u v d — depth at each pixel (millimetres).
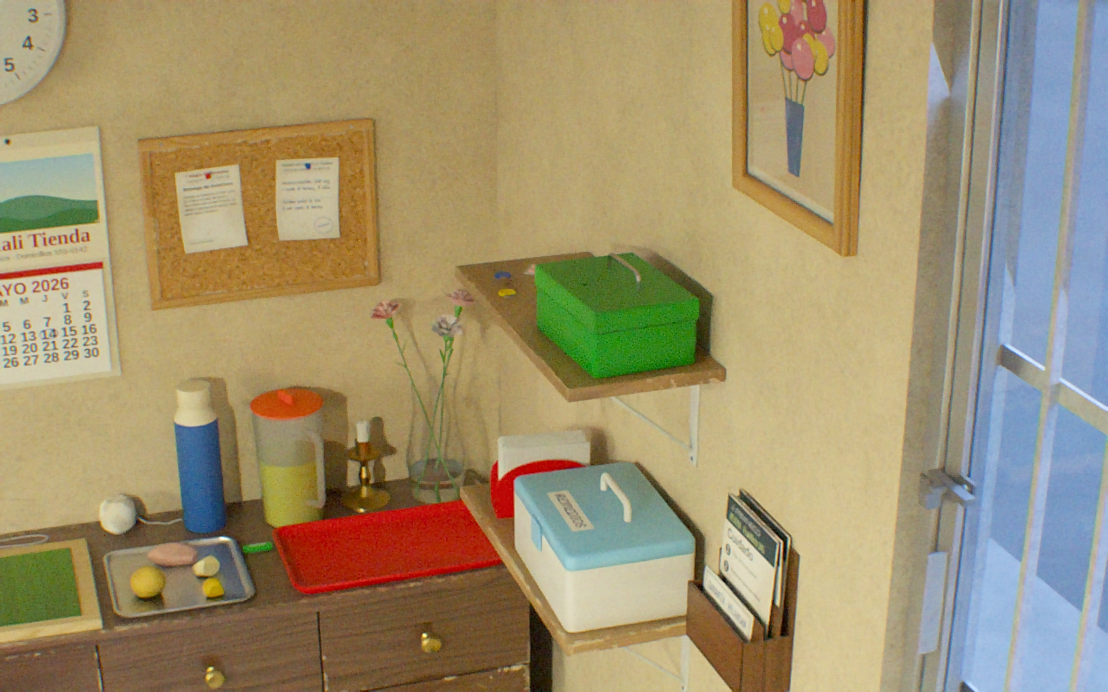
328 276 2943
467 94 2919
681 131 2178
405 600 2780
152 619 2653
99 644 2631
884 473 1770
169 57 2731
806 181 1844
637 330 2096
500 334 3093
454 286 3038
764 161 1938
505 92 2883
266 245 2886
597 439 2647
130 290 2848
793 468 1982
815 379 1900
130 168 2775
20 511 2922
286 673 2757
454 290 3041
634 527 2265
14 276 2761
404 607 2784
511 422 3095
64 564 2776
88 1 2655
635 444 2486
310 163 2859
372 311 2937
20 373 2823
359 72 2844
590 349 2096
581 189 2574
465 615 2827
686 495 2317
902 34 1620
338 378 3029
